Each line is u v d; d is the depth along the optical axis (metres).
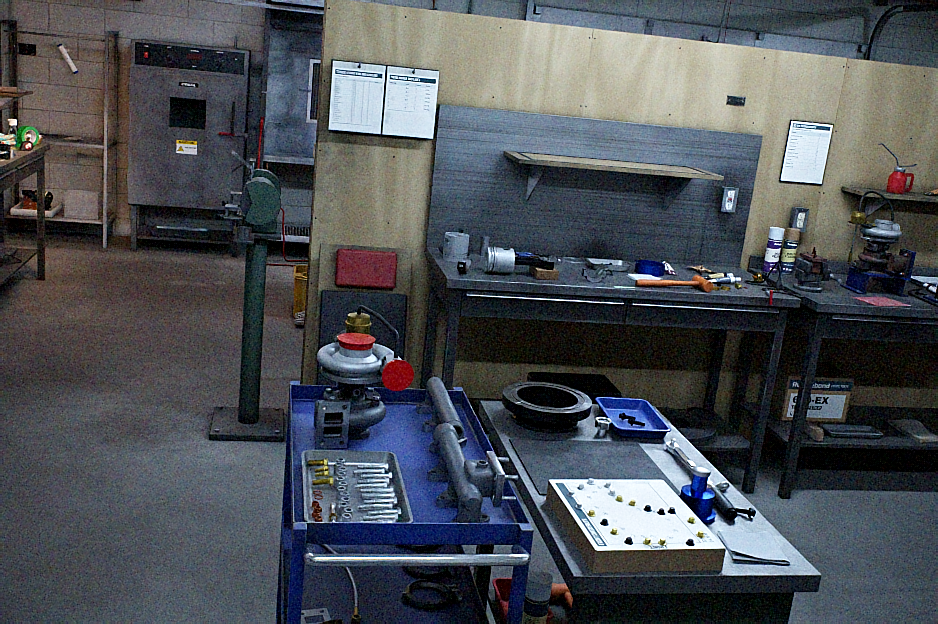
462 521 1.891
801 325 4.220
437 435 2.167
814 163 4.575
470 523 1.856
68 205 7.881
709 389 4.720
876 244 4.314
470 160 4.258
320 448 2.211
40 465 3.872
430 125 4.155
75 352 5.188
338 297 4.189
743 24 8.509
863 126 4.580
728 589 1.856
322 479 2.026
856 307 4.083
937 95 4.608
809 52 8.636
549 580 2.422
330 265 4.198
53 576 3.127
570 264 4.283
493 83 4.209
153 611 3.000
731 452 4.782
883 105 4.571
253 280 4.247
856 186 4.656
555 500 2.022
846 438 4.411
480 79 4.194
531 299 3.893
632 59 4.293
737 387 4.760
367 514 1.914
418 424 2.421
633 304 3.955
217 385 4.934
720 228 4.561
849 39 8.726
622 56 4.281
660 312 4.012
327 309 4.181
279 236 4.137
